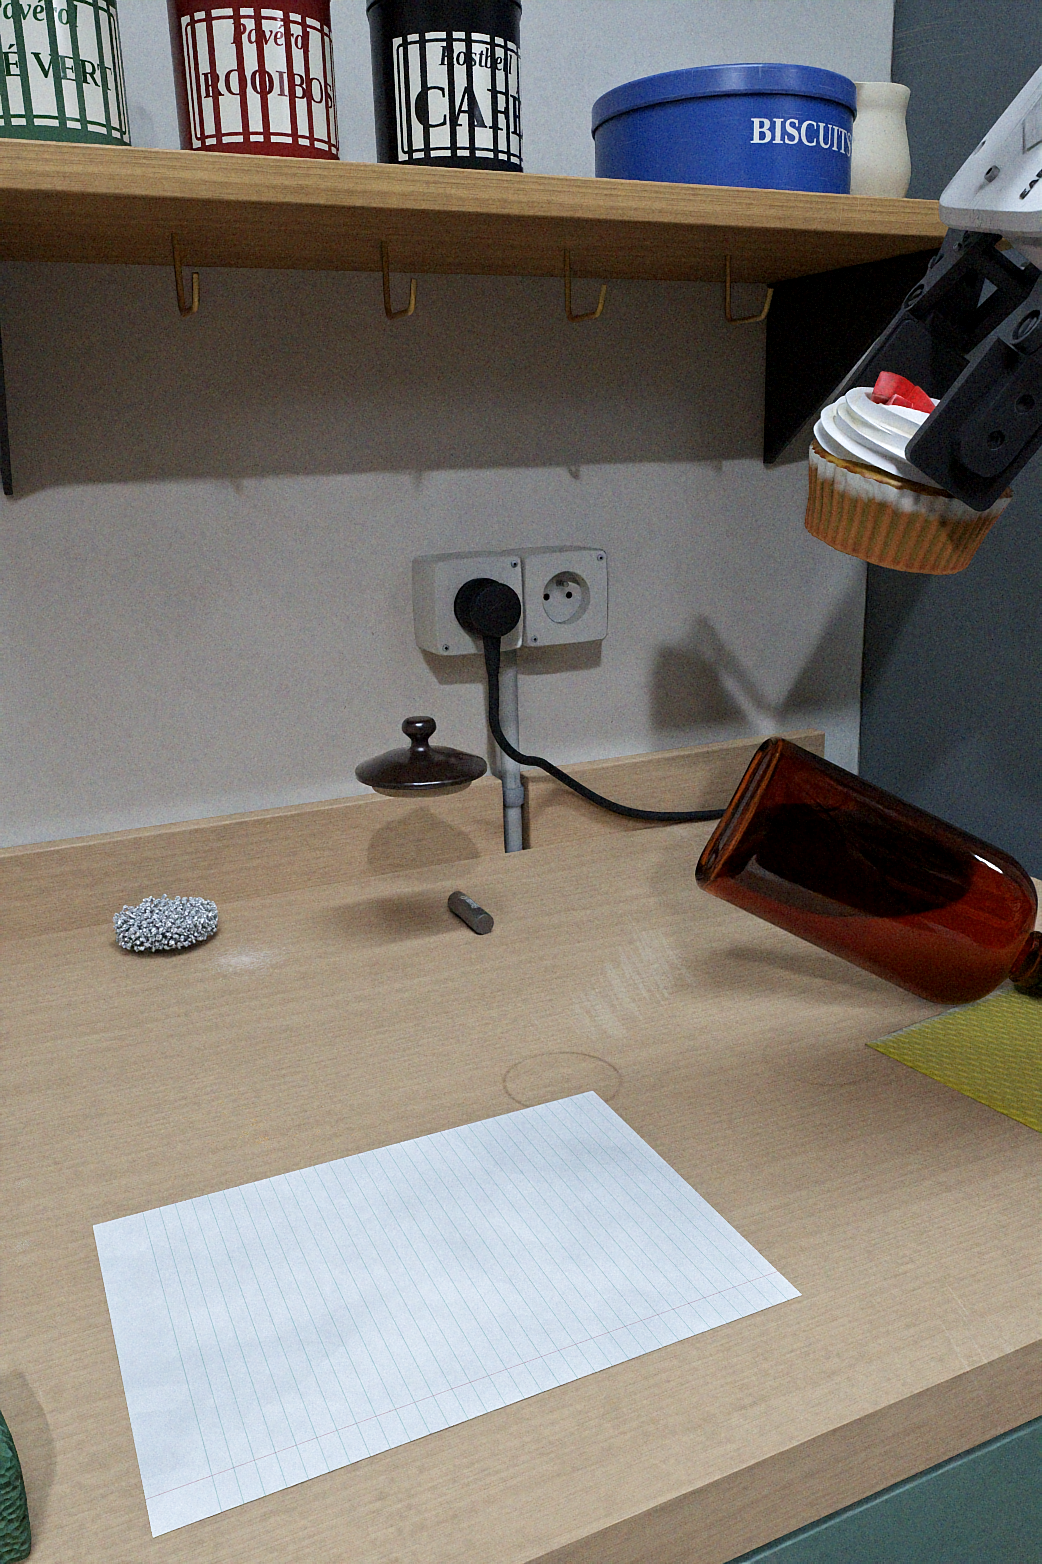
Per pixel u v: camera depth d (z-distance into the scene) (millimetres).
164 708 843
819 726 1089
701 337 950
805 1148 552
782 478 1012
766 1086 605
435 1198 522
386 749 920
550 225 673
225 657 853
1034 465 889
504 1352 432
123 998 724
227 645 851
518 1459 388
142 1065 644
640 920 818
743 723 1053
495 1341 438
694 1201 514
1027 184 345
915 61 939
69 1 596
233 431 820
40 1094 618
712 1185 526
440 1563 352
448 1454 390
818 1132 564
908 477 368
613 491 949
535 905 850
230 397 814
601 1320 447
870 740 1096
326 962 766
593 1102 594
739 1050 641
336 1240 496
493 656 861
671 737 1025
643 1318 447
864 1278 466
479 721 947
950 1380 416
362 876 913
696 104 719
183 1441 398
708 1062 630
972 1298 453
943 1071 613
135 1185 539
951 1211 504
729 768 1032
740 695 1045
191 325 793
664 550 981
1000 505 384
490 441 898
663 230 700
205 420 811
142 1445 396
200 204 587
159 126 759
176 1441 398
